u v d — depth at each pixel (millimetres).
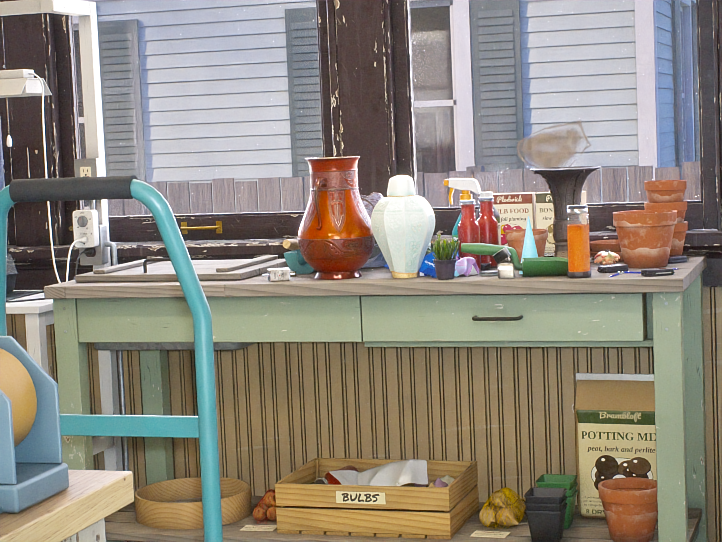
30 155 4765
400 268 3898
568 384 4357
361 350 4522
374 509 4063
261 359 4614
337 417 4564
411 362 4482
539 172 3900
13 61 4750
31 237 4792
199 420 2073
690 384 4170
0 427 1694
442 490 3978
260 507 4256
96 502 1801
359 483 4256
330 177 3926
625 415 4062
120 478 1861
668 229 3883
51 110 4734
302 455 4608
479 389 4432
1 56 4816
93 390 4786
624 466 4076
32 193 2056
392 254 3885
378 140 4444
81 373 4141
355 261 3939
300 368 4582
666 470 3708
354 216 3928
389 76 4420
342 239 3903
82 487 1814
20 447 1808
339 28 4445
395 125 4459
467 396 4445
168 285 4004
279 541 4069
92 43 4546
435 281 3801
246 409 4645
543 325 3764
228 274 4043
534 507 3889
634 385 4093
